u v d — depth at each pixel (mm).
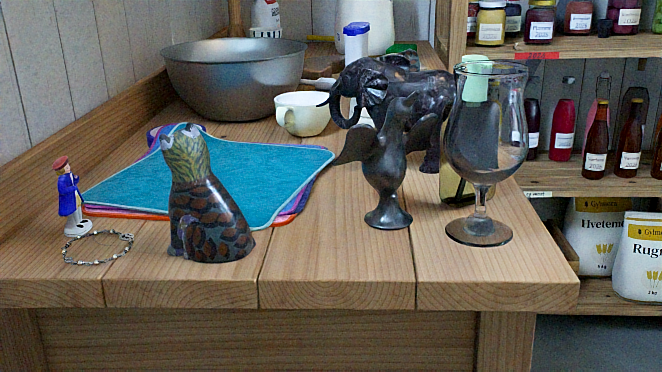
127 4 1055
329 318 627
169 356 654
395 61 841
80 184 816
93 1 928
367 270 588
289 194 739
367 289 576
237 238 603
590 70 1920
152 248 640
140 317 638
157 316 636
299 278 577
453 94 785
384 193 665
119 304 595
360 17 1556
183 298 589
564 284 564
